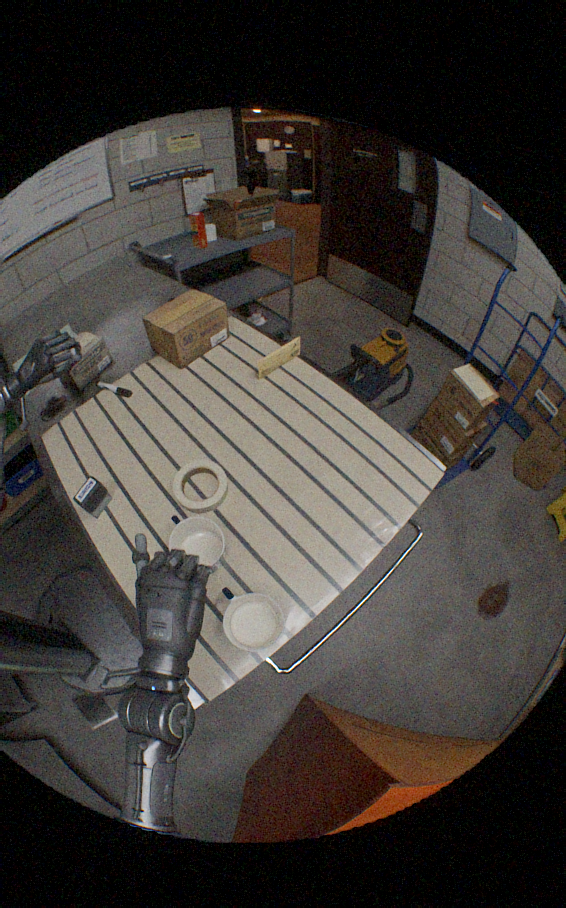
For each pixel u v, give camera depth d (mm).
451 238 1488
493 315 1665
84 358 832
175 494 676
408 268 1926
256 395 828
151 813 176
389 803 176
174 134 871
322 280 2740
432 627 1296
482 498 1599
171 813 198
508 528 1491
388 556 1495
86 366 855
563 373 1325
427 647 1250
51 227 976
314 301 2537
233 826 771
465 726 960
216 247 1409
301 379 850
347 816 213
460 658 1188
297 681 1241
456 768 246
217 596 597
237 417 796
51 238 1067
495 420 1872
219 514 678
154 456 754
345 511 667
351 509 668
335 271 2549
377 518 655
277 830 292
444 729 990
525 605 1244
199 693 505
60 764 790
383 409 1929
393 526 644
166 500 699
